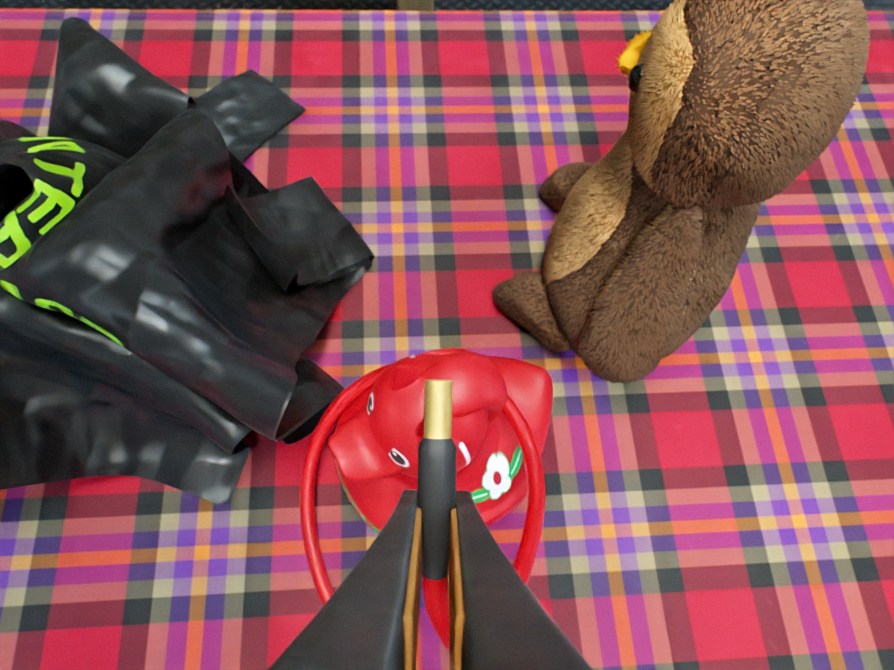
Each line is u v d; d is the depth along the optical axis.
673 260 0.233
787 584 0.276
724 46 0.184
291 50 0.380
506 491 0.254
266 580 0.267
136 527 0.272
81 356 0.236
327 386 0.267
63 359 0.244
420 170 0.351
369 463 0.219
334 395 0.265
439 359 0.216
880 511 0.291
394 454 0.214
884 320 0.329
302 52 0.380
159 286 0.212
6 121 0.323
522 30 0.396
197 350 0.208
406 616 0.095
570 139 0.365
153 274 0.214
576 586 0.272
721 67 0.183
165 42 0.378
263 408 0.212
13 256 0.227
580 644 0.263
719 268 0.259
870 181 0.363
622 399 0.305
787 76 0.182
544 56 0.388
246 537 0.273
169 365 0.212
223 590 0.264
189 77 0.368
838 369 0.317
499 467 0.250
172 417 0.268
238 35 0.383
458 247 0.333
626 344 0.255
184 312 0.211
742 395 0.309
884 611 0.274
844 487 0.294
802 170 0.209
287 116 0.357
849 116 0.382
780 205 0.354
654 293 0.242
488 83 0.378
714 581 0.275
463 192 0.347
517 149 0.360
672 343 0.261
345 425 0.225
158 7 1.356
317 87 0.370
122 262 0.211
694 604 0.271
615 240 0.257
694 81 0.188
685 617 0.269
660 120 0.199
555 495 0.286
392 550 0.116
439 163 0.354
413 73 0.378
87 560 0.266
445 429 0.144
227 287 0.260
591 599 0.270
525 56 0.388
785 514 0.288
